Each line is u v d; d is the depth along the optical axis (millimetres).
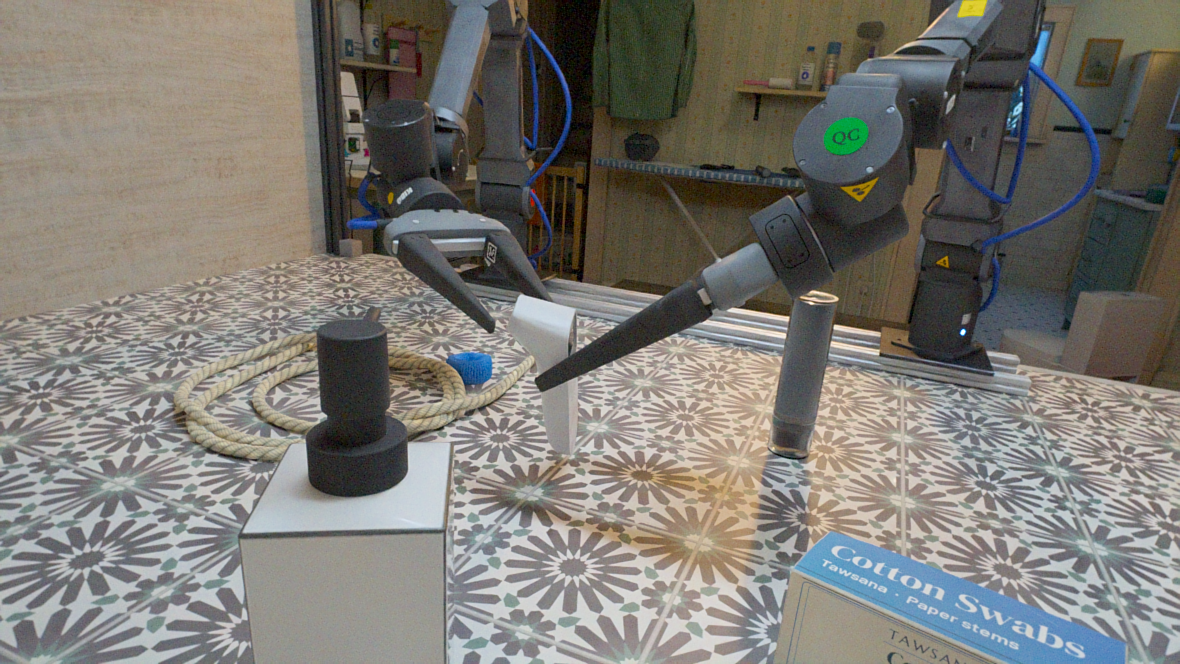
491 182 1026
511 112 967
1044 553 505
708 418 691
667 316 436
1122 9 4933
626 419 675
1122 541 528
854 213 401
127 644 364
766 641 399
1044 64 5182
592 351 464
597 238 3824
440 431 622
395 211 643
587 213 3805
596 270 3882
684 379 788
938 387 823
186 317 871
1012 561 493
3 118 775
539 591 427
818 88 3216
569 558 460
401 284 1097
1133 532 542
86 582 406
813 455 629
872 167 369
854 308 3439
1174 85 4632
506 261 609
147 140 929
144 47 902
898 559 339
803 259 434
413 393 698
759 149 3391
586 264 3894
